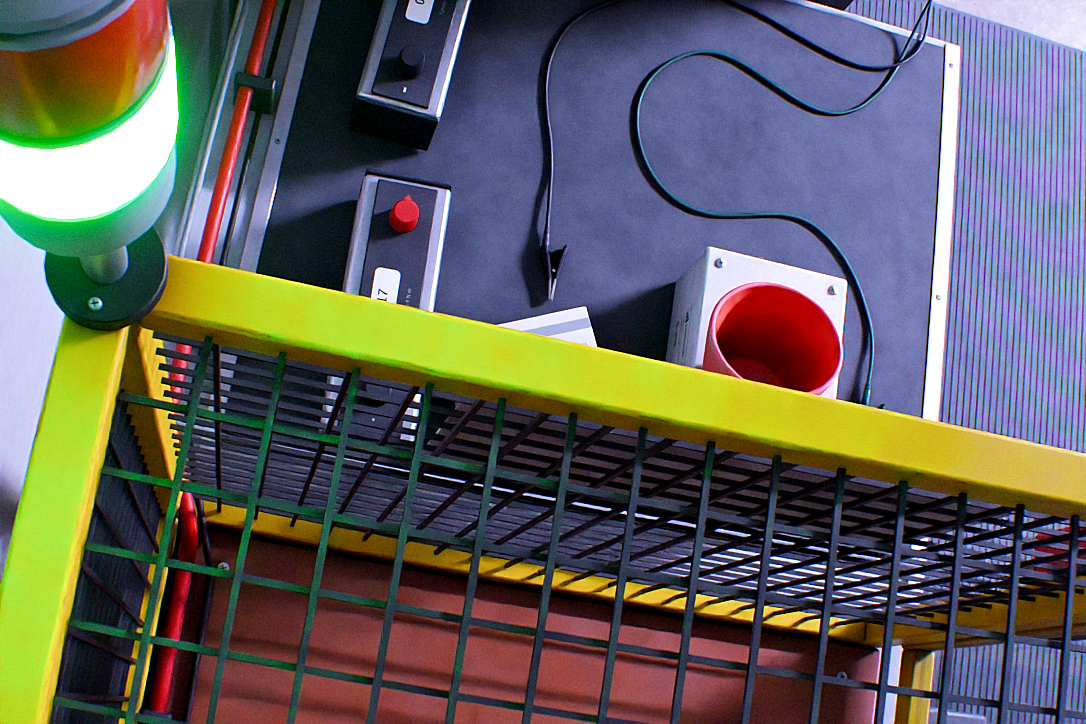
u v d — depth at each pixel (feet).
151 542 3.373
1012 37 7.993
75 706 1.649
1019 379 7.425
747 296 3.630
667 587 3.783
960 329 7.417
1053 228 7.727
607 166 4.258
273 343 1.788
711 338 3.503
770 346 3.786
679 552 3.183
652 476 2.644
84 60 0.976
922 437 1.951
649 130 4.322
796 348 3.728
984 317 7.467
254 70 3.908
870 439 1.931
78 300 1.688
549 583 1.815
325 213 4.017
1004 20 8.032
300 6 4.168
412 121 3.944
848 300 4.337
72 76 0.992
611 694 3.835
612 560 3.454
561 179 4.213
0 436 2.759
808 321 3.650
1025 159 7.798
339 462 1.791
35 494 1.656
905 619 1.927
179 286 1.761
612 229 4.211
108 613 2.672
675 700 1.814
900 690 1.899
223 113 4.030
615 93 4.327
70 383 1.699
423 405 1.835
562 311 3.904
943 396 7.293
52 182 1.166
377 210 3.799
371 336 1.804
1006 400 7.374
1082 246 7.746
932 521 2.462
